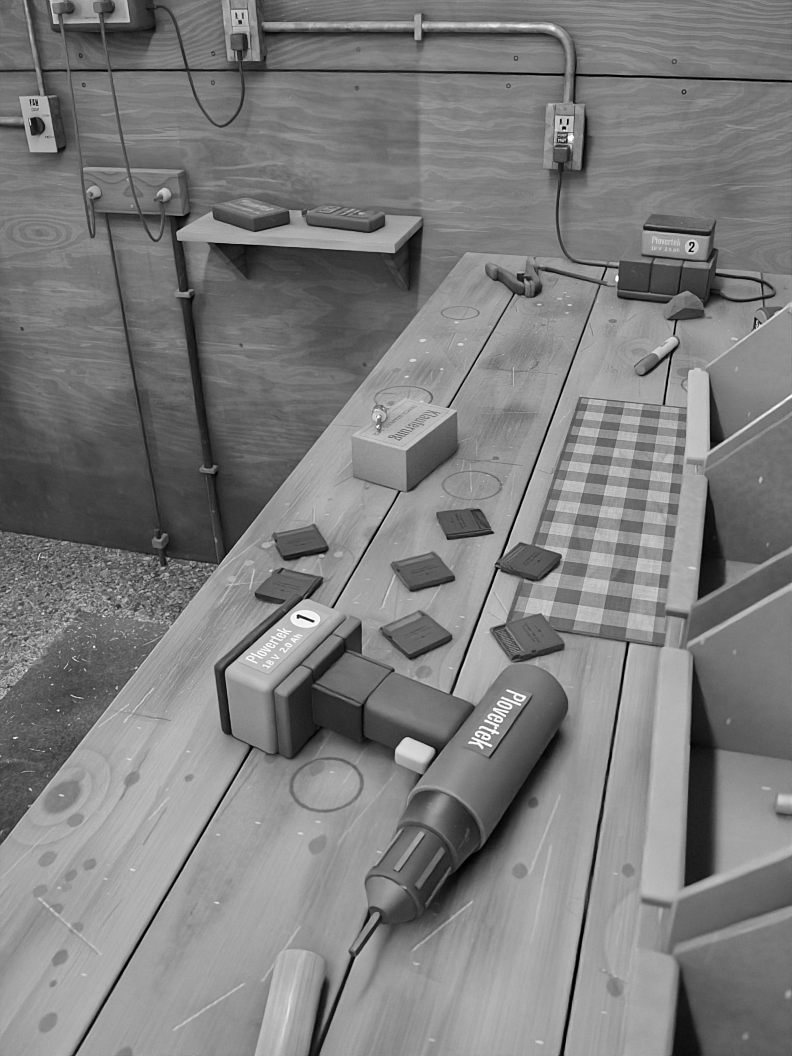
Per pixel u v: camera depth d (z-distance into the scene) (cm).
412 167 192.5
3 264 231.4
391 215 198.1
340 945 63.4
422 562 99.3
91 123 206.4
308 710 77.2
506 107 181.6
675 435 123.2
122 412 244.4
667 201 182.3
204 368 230.8
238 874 68.3
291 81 190.2
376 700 75.1
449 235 197.6
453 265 200.6
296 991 58.0
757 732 48.2
